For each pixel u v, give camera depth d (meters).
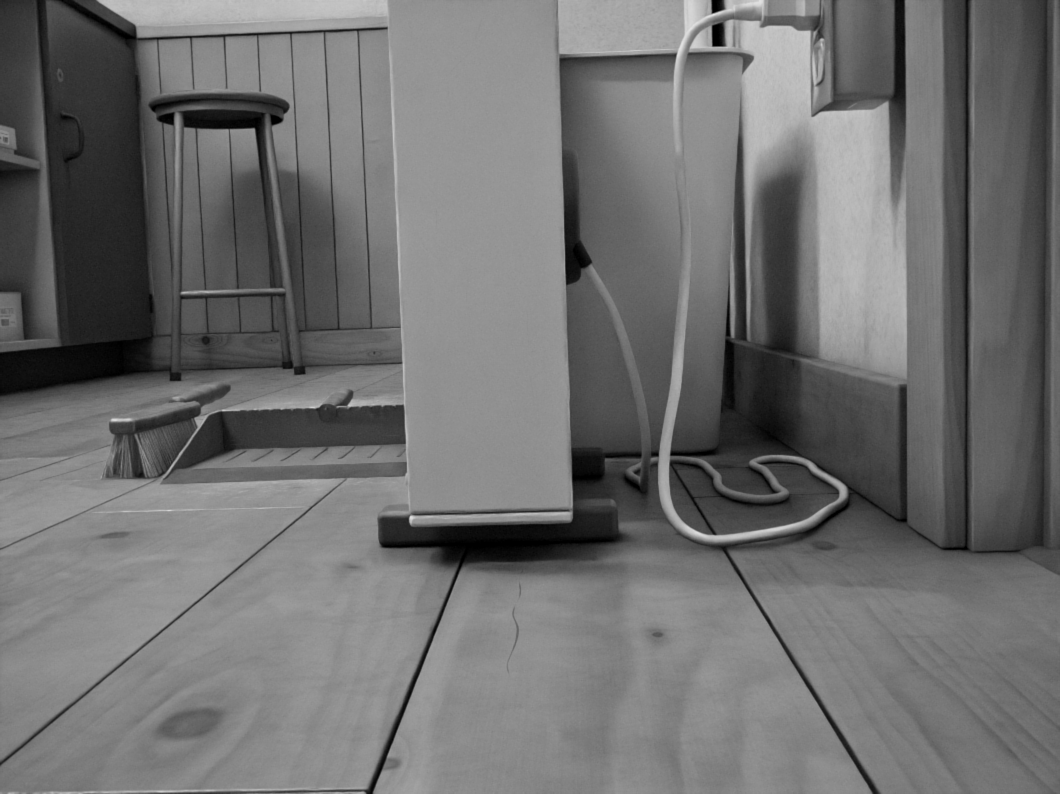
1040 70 0.639
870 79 0.758
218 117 2.759
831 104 0.777
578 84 1.054
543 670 0.482
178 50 2.923
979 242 0.649
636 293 1.083
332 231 2.949
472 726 0.421
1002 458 0.660
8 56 2.423
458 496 0.672
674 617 0.554
